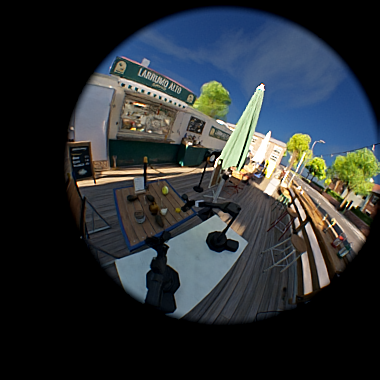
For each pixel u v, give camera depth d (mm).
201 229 738
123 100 1117
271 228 1905
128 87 1002
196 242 599
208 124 3795
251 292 551
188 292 236
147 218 581
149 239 314
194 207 1813
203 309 299
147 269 259
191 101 2636
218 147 5288
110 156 1351
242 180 4395
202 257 496
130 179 1564
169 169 2767
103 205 734
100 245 329
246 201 2783
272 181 3520
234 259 544
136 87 1137
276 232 1798
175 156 3203
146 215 586
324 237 611
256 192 3678
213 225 831
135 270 212
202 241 627
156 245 320
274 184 3394
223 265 477
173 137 2782
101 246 333
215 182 2154
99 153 1024
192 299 202
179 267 368
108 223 572
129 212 509
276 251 1268
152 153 2396
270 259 1090
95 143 888
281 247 1372
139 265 252
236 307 359
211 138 4418
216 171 1976
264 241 1484
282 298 408
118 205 486
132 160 1924
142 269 242
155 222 579
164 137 2510
